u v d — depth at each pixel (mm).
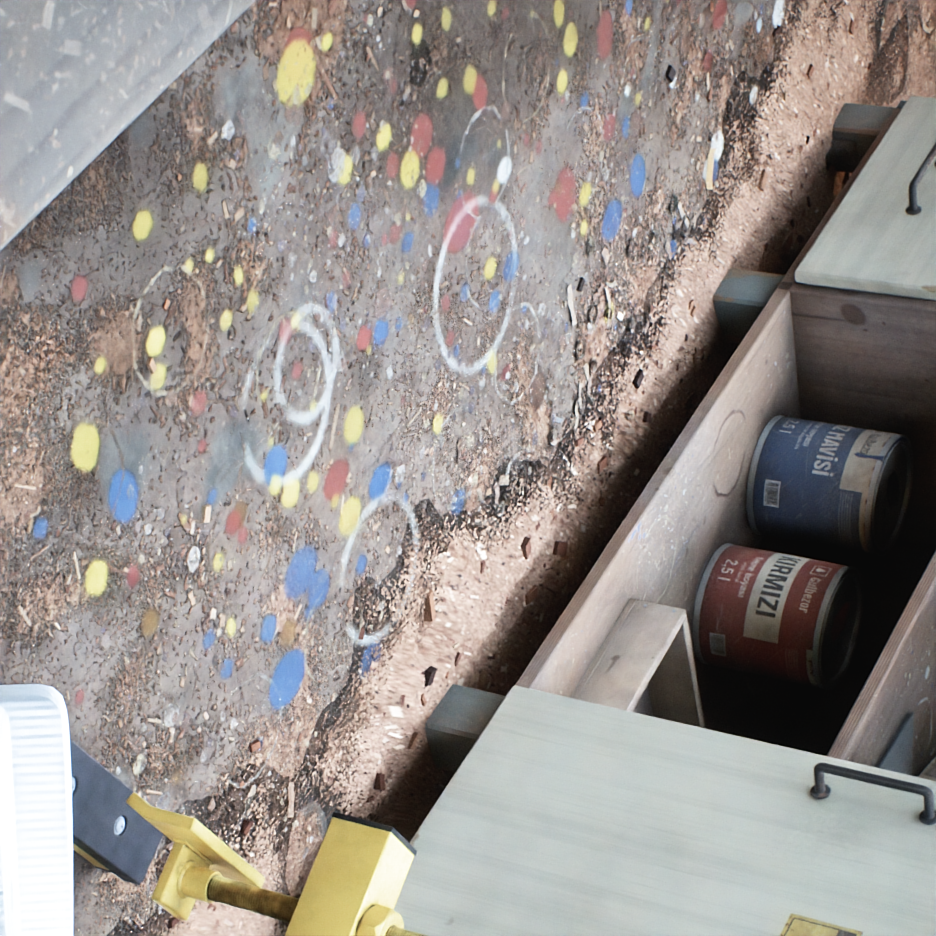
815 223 3205
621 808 2296
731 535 2915
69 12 413
